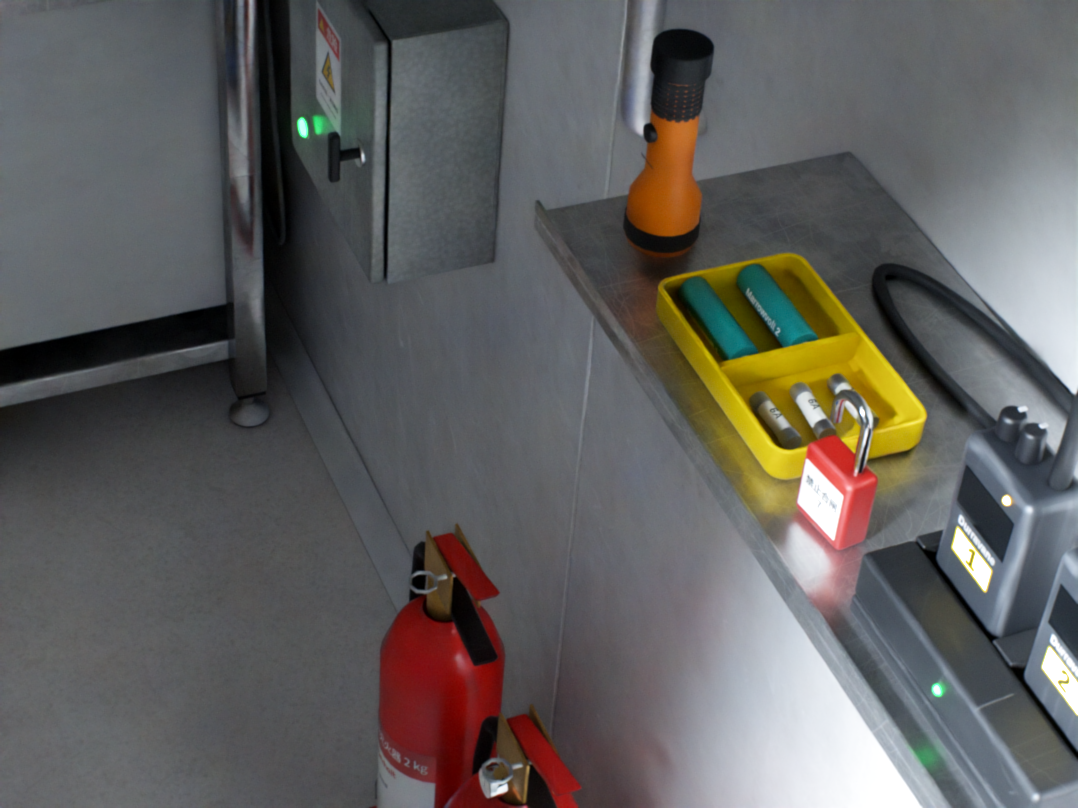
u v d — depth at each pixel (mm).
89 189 2459
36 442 2654
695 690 1757
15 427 2672
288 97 2584
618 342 1175
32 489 2591
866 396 1143
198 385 2752
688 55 1151
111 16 2326
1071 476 924
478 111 1879
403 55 1810
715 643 1696
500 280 1996
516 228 1925
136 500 2588
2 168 2395
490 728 1826
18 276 2498
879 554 1001
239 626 2444
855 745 1497
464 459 2222
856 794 1512
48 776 2266
